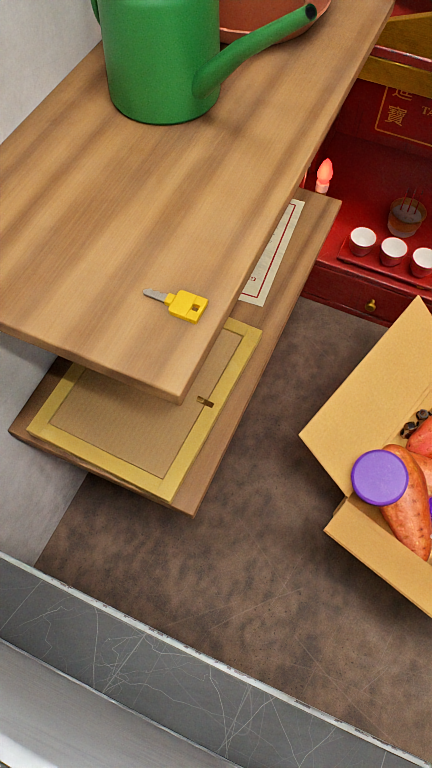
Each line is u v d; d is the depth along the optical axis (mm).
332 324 1234
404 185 1252
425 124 1229
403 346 1005
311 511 1036
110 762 167
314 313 1248
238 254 447
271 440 1103
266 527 1022
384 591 969
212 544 1007
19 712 171
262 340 787
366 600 962
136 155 502
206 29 461
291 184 485
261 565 990
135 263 443
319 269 1168
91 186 483
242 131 518
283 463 1081
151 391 401
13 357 672
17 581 357
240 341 770
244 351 759
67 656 336
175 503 677
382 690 895
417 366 1018
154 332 412
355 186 1249
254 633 937
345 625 943
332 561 993
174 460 690
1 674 219
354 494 1044
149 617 948
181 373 395
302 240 876
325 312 1249
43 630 343
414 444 1041
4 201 475
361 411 955
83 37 563
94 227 461
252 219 465
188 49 463
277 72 563
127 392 730
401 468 892
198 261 444
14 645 339
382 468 899
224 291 430
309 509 1038
